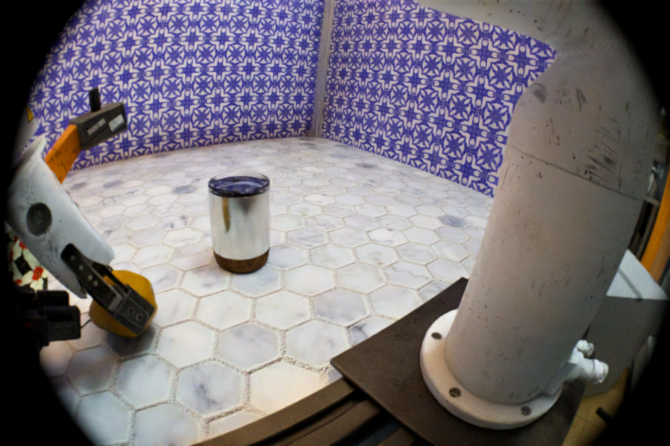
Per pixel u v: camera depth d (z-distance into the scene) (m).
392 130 0.949
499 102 0.663
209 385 0.205
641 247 1.598
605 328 0.779
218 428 0.170
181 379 0.203
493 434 0.138
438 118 0.814
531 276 0.126
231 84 0.925
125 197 0.515
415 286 0.368
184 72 0.798
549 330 0.124
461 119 0.760
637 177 0.085
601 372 0.135
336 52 1.055
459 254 0.450
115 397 0.160
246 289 0.329
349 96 1.058
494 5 0.101
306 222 0.500
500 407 0.149
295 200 0.581
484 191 0.755
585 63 0.092
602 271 0.106
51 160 0.129
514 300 0.135
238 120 0.998
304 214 0.527
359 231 0.490
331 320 0.301
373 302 0.334
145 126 0.783
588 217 0.102
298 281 0.356
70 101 0.564
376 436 0.183
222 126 0.967
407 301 0.340
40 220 0.109
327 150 0.999
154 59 0.710
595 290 0.110
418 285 0.370
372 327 0.297
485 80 0.674
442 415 0.157
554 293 0.119
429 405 0.165
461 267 0.416
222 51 0.850
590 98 0.088
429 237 0.494
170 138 0.859
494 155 0.711
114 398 0.159
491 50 0.633
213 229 0.335
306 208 0.552
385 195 0.656
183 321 0.265
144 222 0.434
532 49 0.547
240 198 0.313
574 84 0.095
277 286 0.342
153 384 0.188
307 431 0.154
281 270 0.372
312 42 1.048
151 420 0.156
